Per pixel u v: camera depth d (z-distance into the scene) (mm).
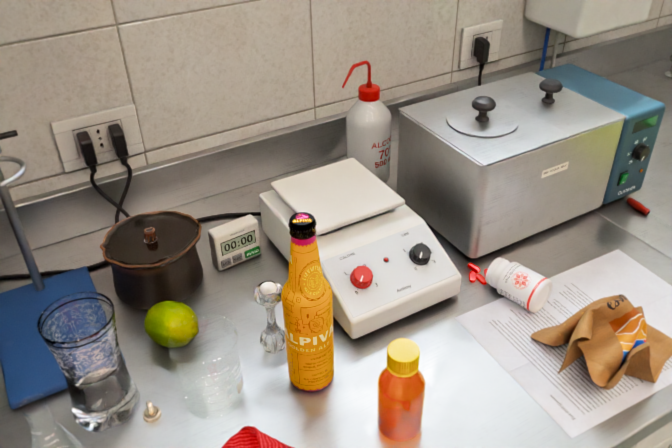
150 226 887
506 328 825
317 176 941
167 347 806
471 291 883
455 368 772
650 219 1015
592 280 898
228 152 1059
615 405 725
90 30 875
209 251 963
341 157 1185
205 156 1041
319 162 1167
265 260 944
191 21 939
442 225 958
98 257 954
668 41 1520
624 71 1491
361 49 1114
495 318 840
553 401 731
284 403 734
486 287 890
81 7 854
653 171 1132
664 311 847
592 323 731
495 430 701
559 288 886
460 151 865
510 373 765
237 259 928
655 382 749
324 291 676
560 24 1185
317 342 699
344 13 1061
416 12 1134
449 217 935
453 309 855
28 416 723
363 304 797
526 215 931
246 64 1018
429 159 934
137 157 1003
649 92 1397
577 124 919
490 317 842
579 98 989
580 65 1401
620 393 739
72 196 960
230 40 984
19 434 704
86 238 993
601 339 743
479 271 911
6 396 746
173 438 697
